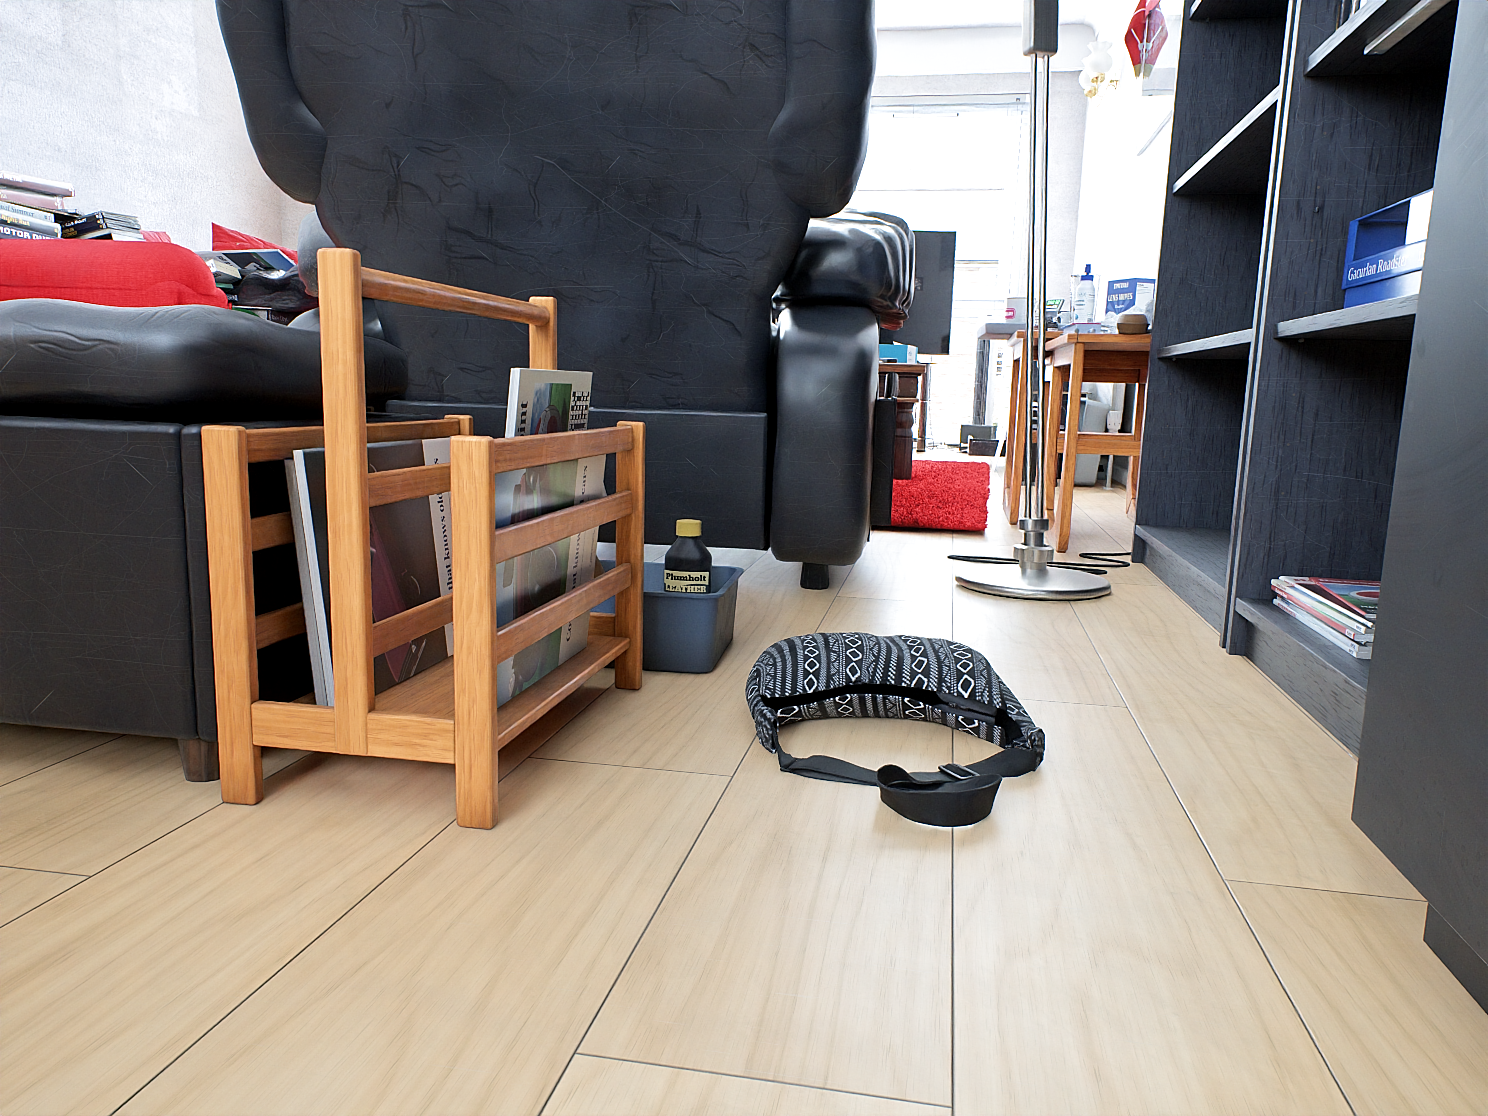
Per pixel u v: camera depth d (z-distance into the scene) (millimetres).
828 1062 558
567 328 1756
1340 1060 575
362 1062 548
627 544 1191
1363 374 1389
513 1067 546
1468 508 568
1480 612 549
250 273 3316
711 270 1669
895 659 1130
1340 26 1316
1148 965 663
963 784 931
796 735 1078
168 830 816
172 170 4186
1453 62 621
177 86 4190
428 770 953
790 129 1535
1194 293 2166
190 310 862
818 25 1457
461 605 802
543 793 907
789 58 1503
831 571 2051
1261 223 2124
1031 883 768
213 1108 511
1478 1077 565
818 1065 555
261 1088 526
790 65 1505
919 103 6568
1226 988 640
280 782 916
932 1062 560
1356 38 1205
